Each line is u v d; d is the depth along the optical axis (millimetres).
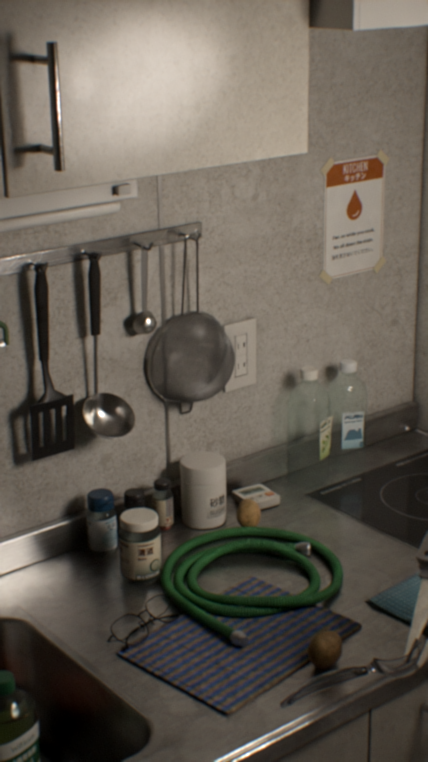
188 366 1997
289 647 1640
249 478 2131
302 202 2060
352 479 2154
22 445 1832
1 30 1264
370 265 2204
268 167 1992
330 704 1518
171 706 1523
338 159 2086
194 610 1707
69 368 1849
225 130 1482
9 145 1304
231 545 1883
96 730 1612
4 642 1740
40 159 1333
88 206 1438
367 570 1847
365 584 1807
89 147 1368
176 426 2014
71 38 1317
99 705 1591
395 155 2171
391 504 2055
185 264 1900
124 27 1355
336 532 1969
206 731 1473
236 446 2113
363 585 1804
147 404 1963
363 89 2080
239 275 2014
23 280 1757
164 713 1510
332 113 2050
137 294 1893
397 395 2348
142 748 1519
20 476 1844
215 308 2000
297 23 1509
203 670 1591
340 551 1907
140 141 1409
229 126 1484
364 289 2212
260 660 1611
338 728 1543
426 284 2287
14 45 1278
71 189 1408
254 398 2110
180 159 1451
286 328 2114
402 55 2117
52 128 1288
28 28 1283
